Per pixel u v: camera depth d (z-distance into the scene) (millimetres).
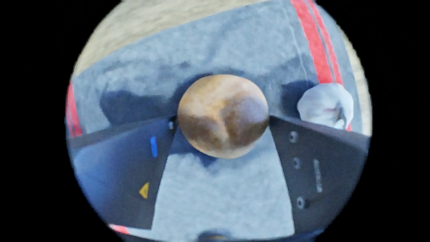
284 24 133
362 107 141
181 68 144
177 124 122
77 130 160
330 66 135
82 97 154
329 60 134
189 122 104
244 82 107
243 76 141
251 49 138
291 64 137
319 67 136
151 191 76
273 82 140
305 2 128
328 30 130
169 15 142
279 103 143
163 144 96
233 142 101
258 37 136
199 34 139
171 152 155
